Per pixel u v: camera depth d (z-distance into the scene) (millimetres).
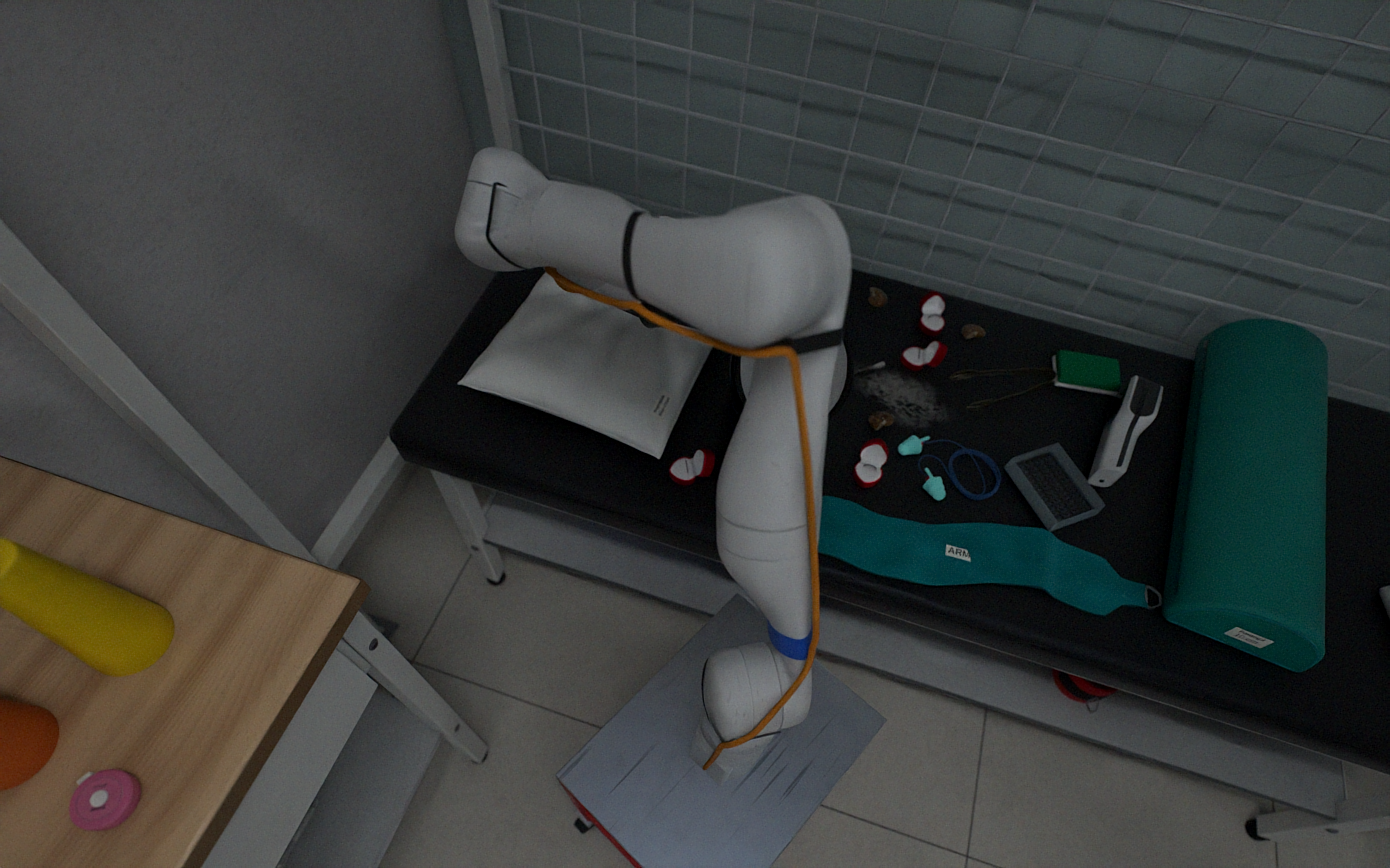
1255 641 963
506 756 1419
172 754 633
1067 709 1304
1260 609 922
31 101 748
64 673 661
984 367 1231
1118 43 1041
